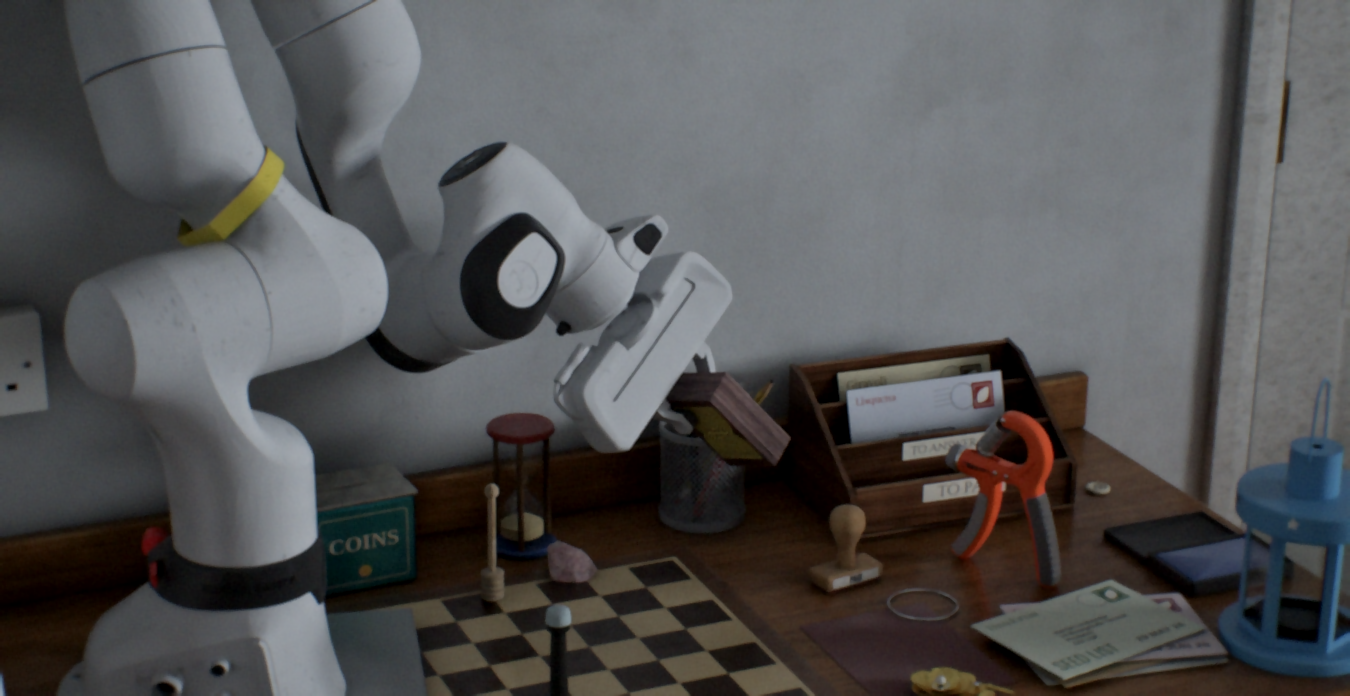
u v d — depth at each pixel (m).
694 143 2.229
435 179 2.138
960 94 2.326
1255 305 2.541
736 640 2.033
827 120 2.277
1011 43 2.330
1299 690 1.955
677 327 2.116
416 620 2.065
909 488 2.222
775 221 2.290
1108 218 2.443
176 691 1.813
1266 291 2.559
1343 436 2.683
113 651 1.832
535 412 2.254
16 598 2.089
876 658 2.002
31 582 2.089
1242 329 2.542
